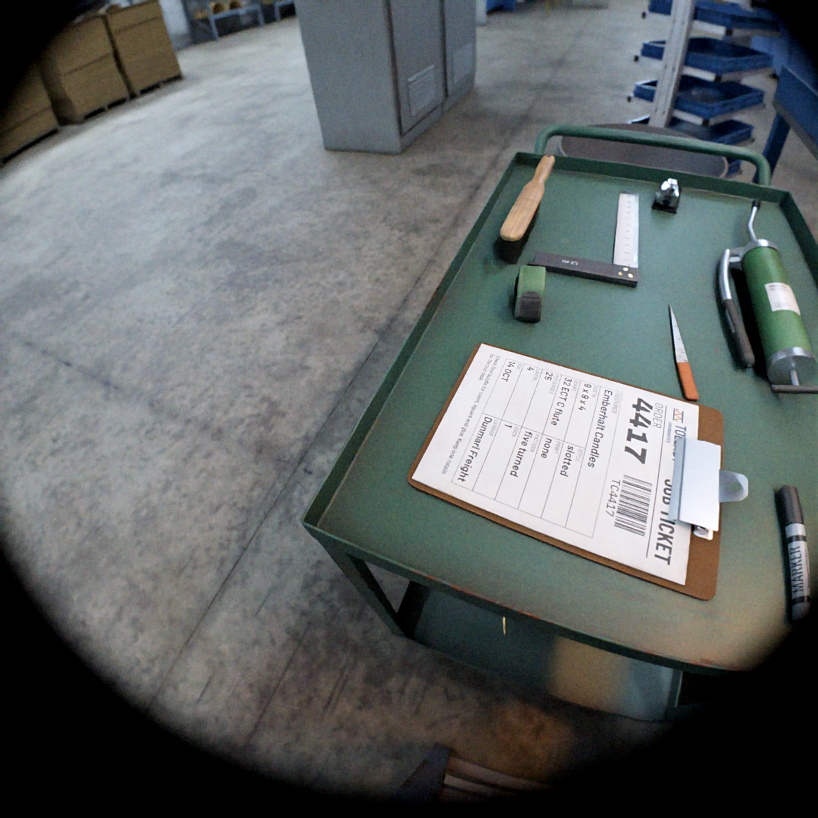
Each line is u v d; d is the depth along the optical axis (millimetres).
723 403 481
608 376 525
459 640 843
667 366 529
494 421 484
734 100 1628
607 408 485
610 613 338
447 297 660
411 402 519
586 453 446
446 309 640
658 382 512
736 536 370
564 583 360
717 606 328
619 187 890
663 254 704
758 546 359
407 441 480
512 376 530
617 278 648
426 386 535
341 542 371
